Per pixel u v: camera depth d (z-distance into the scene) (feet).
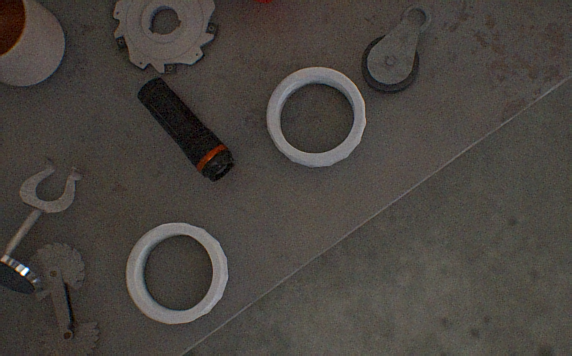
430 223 4.758
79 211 2.177
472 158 4.778
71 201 2.147
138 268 2.080
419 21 2.124
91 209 2.173
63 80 2.233
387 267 4.757
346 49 2.140
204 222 2.127
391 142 2.090
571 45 2.064
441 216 4.755
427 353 4.662
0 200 2.210
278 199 2.109
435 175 4.792
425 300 4.703
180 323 2.099
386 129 2.097
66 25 2.254
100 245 2.156
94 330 2.115
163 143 2.172
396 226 4.782
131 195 2.164
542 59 2.069
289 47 2.161
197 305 2.018
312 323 4.770
